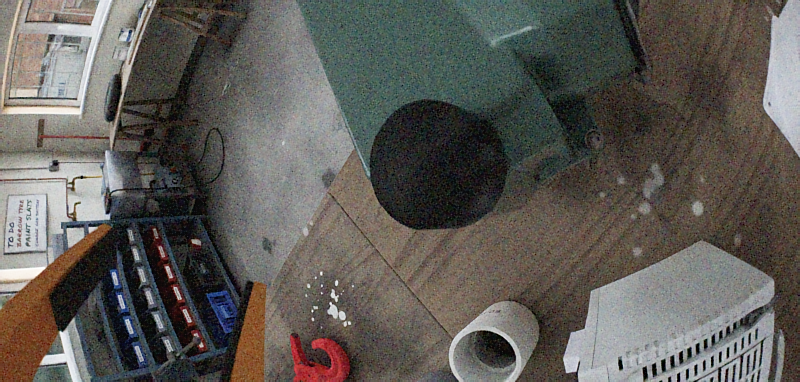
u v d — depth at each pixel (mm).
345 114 124
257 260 2027
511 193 101
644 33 200
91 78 1904
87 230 1574
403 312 355
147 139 2271
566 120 120
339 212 402
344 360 389
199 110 2528
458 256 318
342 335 407
